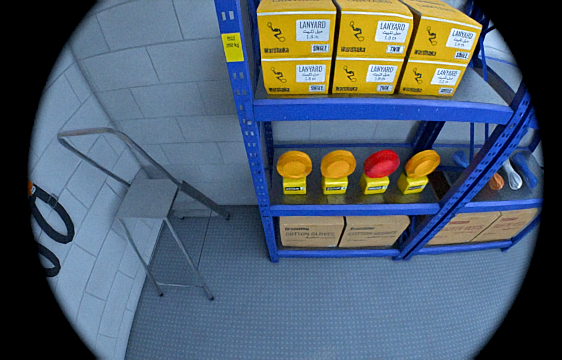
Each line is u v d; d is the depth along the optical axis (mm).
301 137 1433
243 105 673
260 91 727
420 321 1405
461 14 557
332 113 693
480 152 836
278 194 1202
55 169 941
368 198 1167
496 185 1132
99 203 1242
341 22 544
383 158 1007
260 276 1656
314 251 1611
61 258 944
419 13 523
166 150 1535
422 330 1368
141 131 1403
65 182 1004
